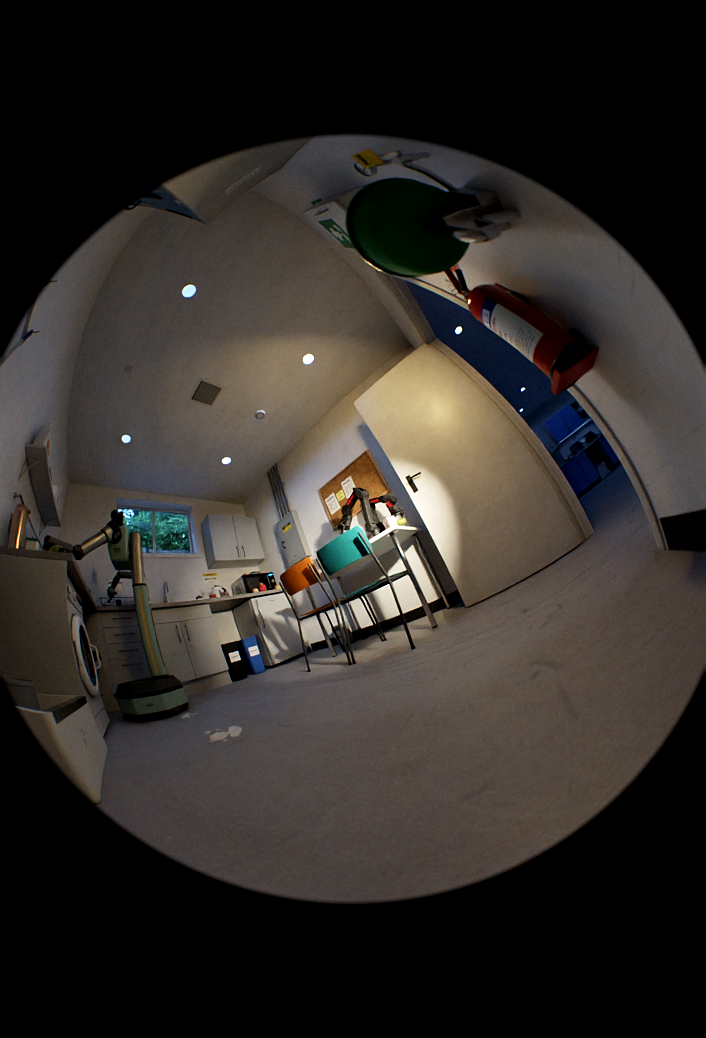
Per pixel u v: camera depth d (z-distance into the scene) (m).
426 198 0.109
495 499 1.381
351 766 0.316
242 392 2.072
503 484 1.349
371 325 1.889
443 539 1.591
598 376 0.292
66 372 0.568
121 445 1.702
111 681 0.867
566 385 0.347
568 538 1.060
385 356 2.328
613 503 1.130
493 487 1.391
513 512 1.303
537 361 0.363
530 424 4.909
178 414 1.879
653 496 0.256
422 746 0.317
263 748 0.459
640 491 0.309
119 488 2.126
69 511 1.388
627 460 0.331
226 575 2.985
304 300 1.433
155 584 2.102
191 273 0.768
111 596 1.374
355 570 2.464
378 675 0.931
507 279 0.318
